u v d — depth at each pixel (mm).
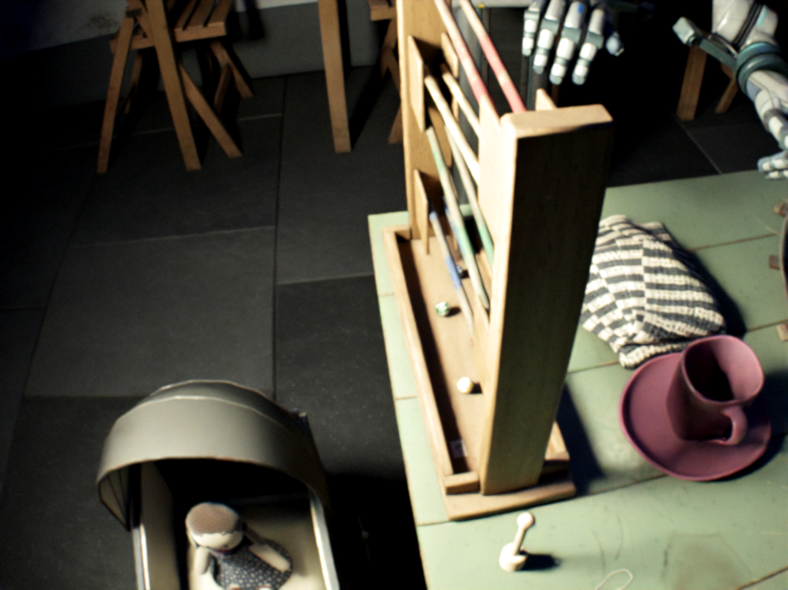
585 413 564
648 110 2197
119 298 1495
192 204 1806
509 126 268
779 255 715
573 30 581
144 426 613
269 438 649
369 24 2369
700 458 506
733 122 2140
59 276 1550
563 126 267
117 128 2172
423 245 736
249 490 862
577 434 546
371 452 1176
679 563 427
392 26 2212
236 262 1612
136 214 1769
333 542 726
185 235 1697
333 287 1544
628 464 515
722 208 800
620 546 448
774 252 728
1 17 2001
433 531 471
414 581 948
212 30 1739
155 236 1691
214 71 2265
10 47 2090
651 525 462
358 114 2187
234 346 1388
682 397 496
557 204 291
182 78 1787
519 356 360
